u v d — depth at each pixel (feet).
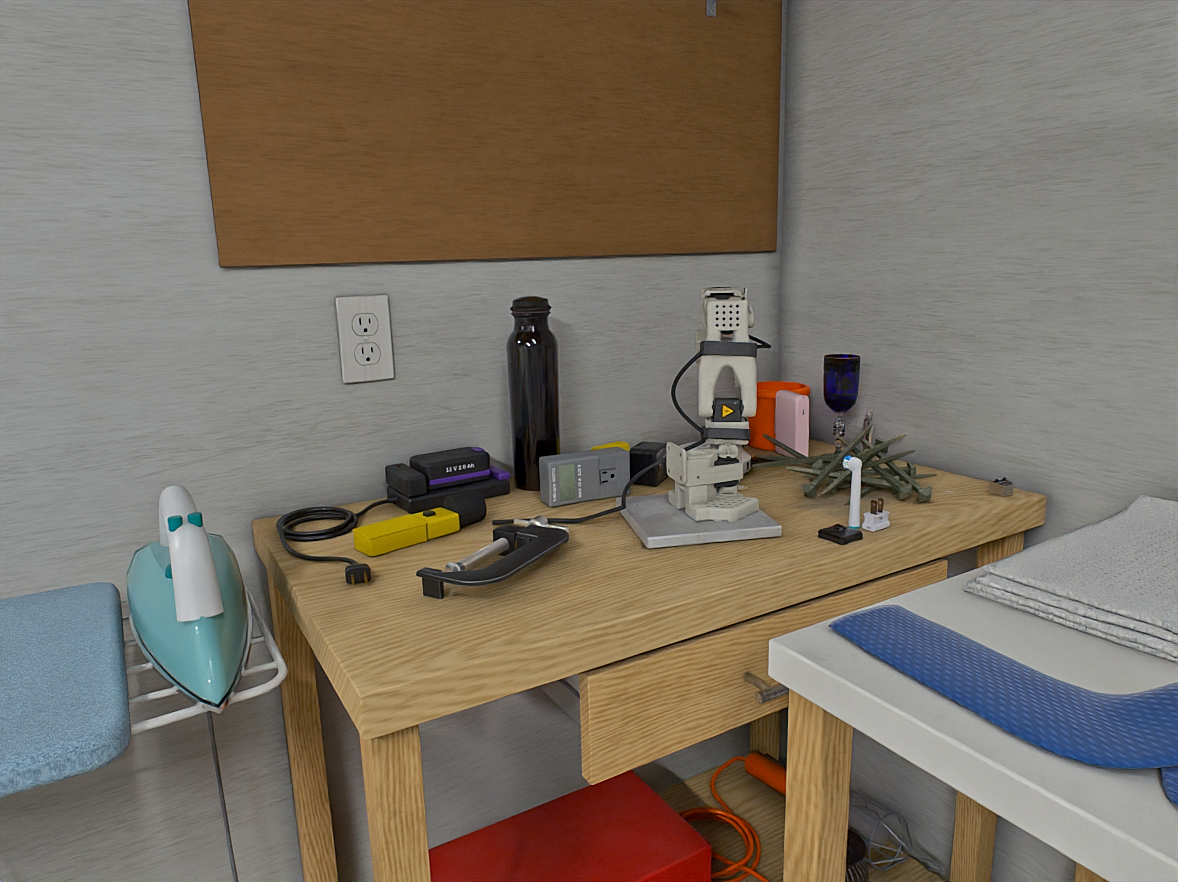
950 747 1.780
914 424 4.084
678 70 4.116
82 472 3.121
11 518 3.029
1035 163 3.393
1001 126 3.496
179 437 3.272
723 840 4.372
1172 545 2.686
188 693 2.260
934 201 3.821
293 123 3.253
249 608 2.816
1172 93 2.936
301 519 3.377
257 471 3.448
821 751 2.236
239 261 3.241
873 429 4.310
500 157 3.718
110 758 2.033
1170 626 2.103
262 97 3.181
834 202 4.333
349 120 3.359
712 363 3.270
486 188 3.710
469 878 3.406
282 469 3.499
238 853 3.696
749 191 4.480
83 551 3.169
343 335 3.514
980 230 3.643
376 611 2.509
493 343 3.897
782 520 3.245
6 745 1.972
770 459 4.084
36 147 2.874
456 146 3.606
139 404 3.179
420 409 3.769
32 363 2.979
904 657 2.086
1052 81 3.290
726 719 2.697
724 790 4.778
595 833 3.651
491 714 4.259
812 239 4.500
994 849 4.009
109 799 3.375
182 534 2.318
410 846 2.250
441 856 3.537
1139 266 3.106
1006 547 3.495
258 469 3.449
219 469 3.370
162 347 3.185
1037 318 3.473
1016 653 2.142
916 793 4.386
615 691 2.433
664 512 3.240
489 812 4.361
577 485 3.521
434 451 3.840
